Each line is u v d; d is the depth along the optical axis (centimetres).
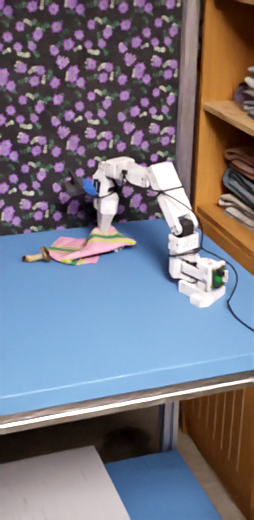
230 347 135.2
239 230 209.8
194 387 134.4
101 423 263.3
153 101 179.4
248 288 156.6
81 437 256.1
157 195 151.7
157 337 137.9
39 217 180.8
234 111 206.1
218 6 206.6
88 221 185.3
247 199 209.5
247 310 147.9
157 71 177.0
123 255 170.5
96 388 125.4
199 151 221.0
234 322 143.5
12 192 176.3
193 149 280.2
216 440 232.0
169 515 190.6
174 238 151.2
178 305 149.3
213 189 227.1
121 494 197.2
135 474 204.3
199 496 197.0
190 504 194.3
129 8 169.4
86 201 183.2
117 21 169.6
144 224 187.7
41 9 163.3
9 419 124.4
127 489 198.9
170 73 178.2
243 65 215.4
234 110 207.1
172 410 209.9
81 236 180.0
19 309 146.6
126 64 173.9
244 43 213.0
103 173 164.0
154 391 130.9
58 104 172.2
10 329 139.6
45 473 183.3
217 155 223.3
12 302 149.2
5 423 124.0
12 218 178.6
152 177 152.0
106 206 166.5
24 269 162.9
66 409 127.4
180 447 252.2
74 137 176.3
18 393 121.1
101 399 127.8
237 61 214.4
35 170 176.1
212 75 213.5
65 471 184.1
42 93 170.0
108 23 169.1
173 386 131.8
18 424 124.2
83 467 185.5
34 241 176.8
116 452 249.1
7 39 163.3
